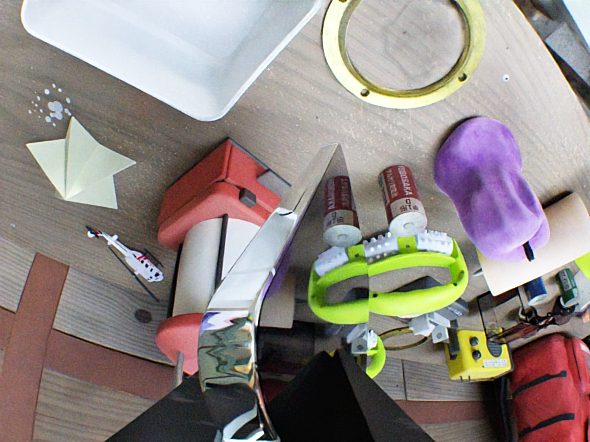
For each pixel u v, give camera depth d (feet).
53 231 1.361
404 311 1.196
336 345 0.262
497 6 0.700
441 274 1.653
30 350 1.250
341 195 0.435
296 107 0.964
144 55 0.693
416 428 0.169
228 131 1.021
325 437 0.190
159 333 0.796
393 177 1.094
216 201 0.922
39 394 1.180
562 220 1.135
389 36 0.798
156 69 0.696
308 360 0.186
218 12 0.734
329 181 0.363
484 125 0.940
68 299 1.514
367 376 0.213
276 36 0.638
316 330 0.213
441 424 2.524
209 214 0.960
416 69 0.866
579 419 1.983
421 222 1.031
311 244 0.239
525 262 1.216
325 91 0.926
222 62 0.834
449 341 2.010
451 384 2.872
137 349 1.609
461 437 2.571
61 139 0.990
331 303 0.269
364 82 0.879
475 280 1.720
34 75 0.805
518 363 2.638
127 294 1.732
